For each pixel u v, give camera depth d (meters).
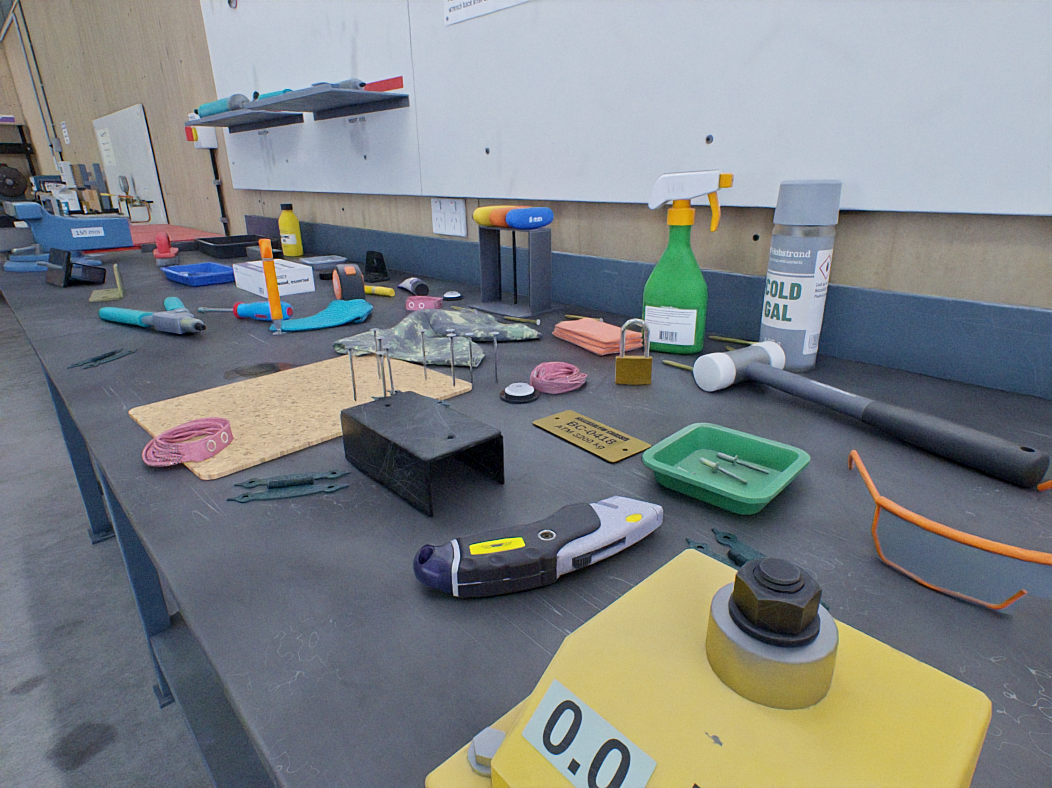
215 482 0.482
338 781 0.244
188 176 2.608
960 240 0.649
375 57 1.302
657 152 0.851
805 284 0.671
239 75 1.857
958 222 0.647
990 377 0.645
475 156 1.139
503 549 0.351
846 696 0.204
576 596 0.346
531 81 0.992
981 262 0.641
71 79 3.928
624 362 0.672
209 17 1.918
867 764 0.182
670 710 0.200
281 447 0.529
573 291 1.064
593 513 0.385
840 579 0.356
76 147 4.401
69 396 0.675
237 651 0.311
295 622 0.330
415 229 1.416
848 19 0.644
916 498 0.440
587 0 0.876
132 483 0.483
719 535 0.398
